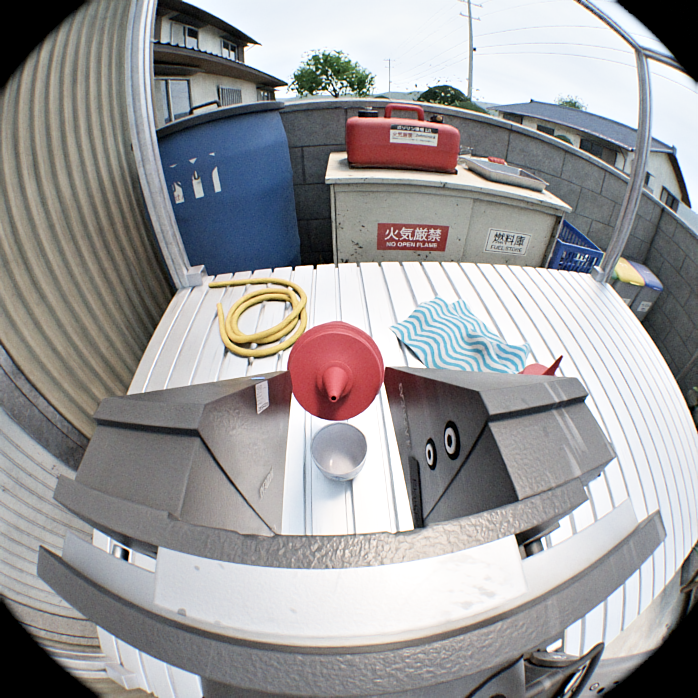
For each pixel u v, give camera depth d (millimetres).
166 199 466
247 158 658
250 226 802
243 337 464
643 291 1176
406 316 523
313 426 375
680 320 1014
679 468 219
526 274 654
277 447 90
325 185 1212
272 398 90
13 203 230
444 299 559
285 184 844
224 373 436
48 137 258
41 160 277
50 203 397
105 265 755
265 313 535
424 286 589
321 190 1230
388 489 324
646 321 1444
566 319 522
